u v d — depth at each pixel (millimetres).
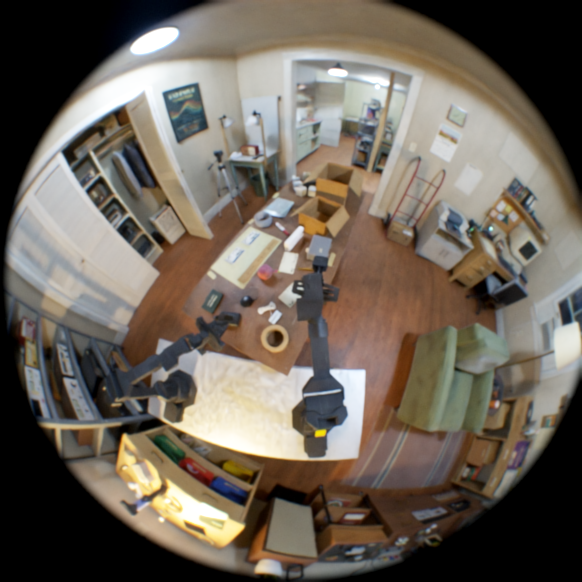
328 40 468
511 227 1023
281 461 952
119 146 821
